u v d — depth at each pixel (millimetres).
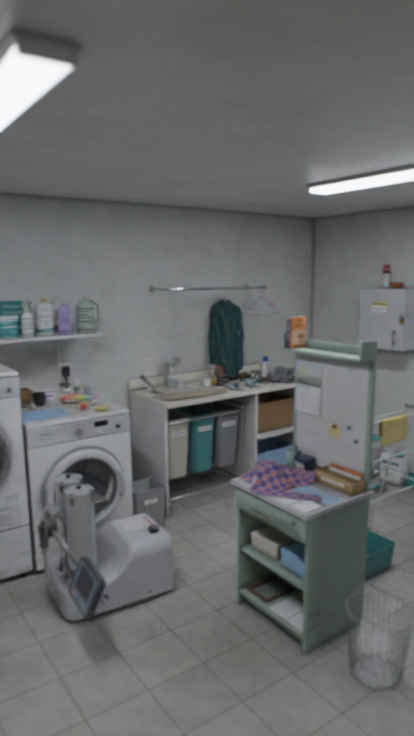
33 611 2979
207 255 4768
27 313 3590
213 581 3279
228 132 2206
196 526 4014
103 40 1325
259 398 5204
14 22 1218
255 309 5175
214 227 4769
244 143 2391
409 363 4726
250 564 3047
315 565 2567
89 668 2536
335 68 1516
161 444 4137
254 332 5209
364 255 4998
